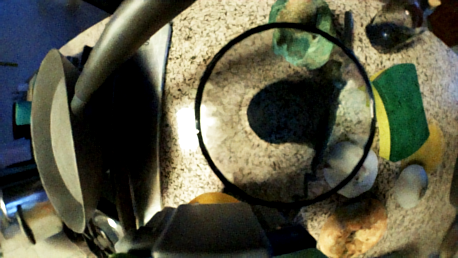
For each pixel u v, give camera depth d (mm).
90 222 190
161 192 181
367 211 100
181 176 174
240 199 158
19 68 496
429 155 86
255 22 139
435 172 79
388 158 97
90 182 113
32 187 174
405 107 81
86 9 978
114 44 55
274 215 97
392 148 92
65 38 882
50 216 193
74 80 109
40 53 671
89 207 112
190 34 158
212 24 151
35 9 428
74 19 896
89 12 1030
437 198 71
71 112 95
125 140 174
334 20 117
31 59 596
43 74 141
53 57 124
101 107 193
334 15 116
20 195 132
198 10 153
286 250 52
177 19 161
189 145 168
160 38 162
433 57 70
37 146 167
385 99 90
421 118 74
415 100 76
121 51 60
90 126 122
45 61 126
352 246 107
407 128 82
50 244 200
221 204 61
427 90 83
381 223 92
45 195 200
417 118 76
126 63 159
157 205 182
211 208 57
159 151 175
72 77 107
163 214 100
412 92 77
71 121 93
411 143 80
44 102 169
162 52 162
